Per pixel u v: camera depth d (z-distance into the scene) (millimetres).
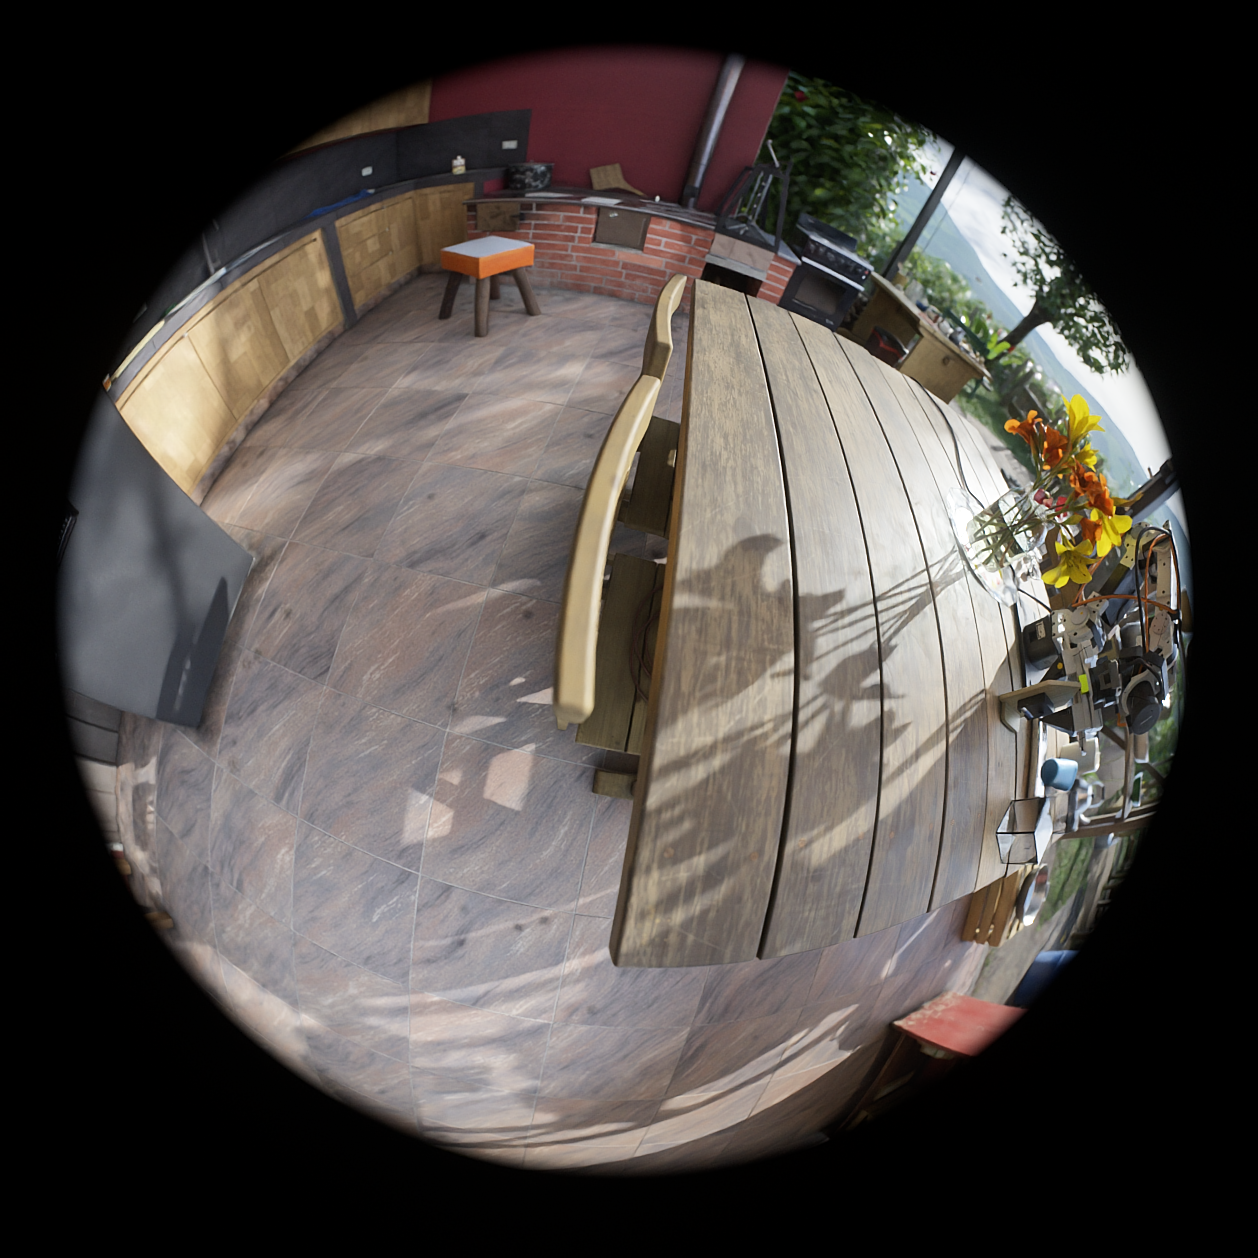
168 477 465
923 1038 430
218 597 779
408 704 960
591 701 232
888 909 258
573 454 1377
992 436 2914
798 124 1054
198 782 651
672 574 361
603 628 669
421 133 890
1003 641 438
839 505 442
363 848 772
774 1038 661
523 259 1383
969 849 292
